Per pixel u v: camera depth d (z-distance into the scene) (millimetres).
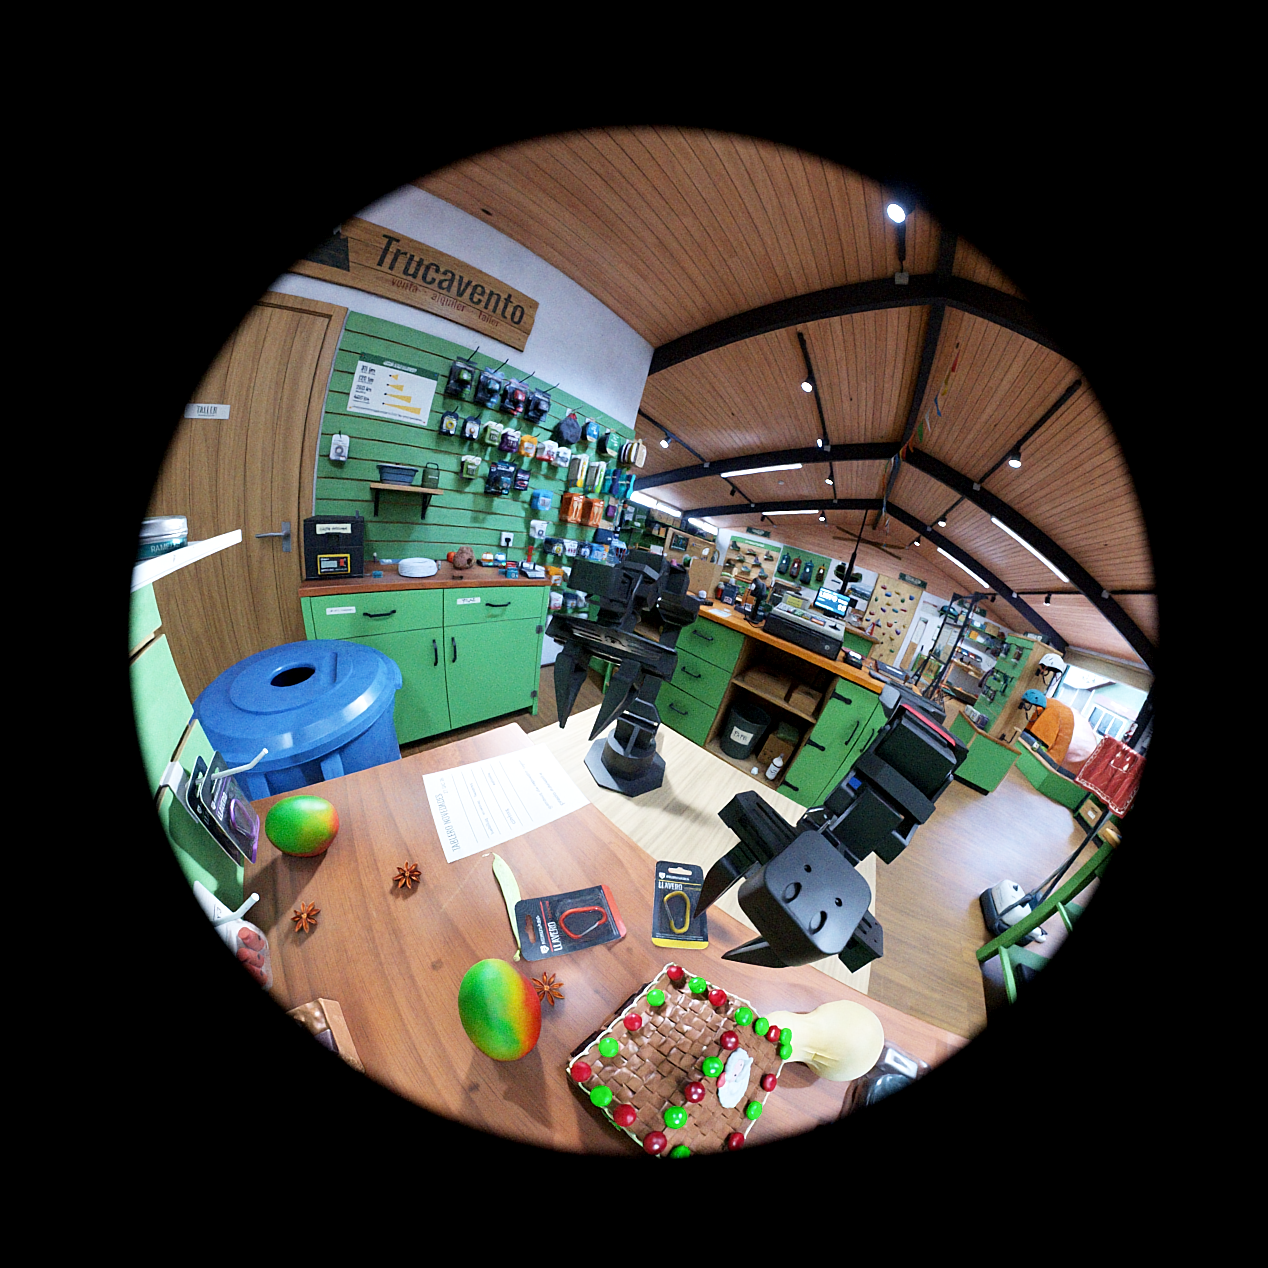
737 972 192
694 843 519
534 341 1172
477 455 1297
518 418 1361
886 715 385
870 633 3042
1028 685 1374
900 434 2256
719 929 240
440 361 897
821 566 7085
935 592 5329
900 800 117
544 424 1494
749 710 1756
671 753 785
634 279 1085
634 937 222
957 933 594
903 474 3042
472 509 1419
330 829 180
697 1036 93
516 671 1525
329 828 179
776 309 1156
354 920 137
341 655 590
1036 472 1096
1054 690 2426
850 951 99
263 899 95
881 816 116
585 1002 151
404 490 930
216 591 519
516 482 1505
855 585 6661
